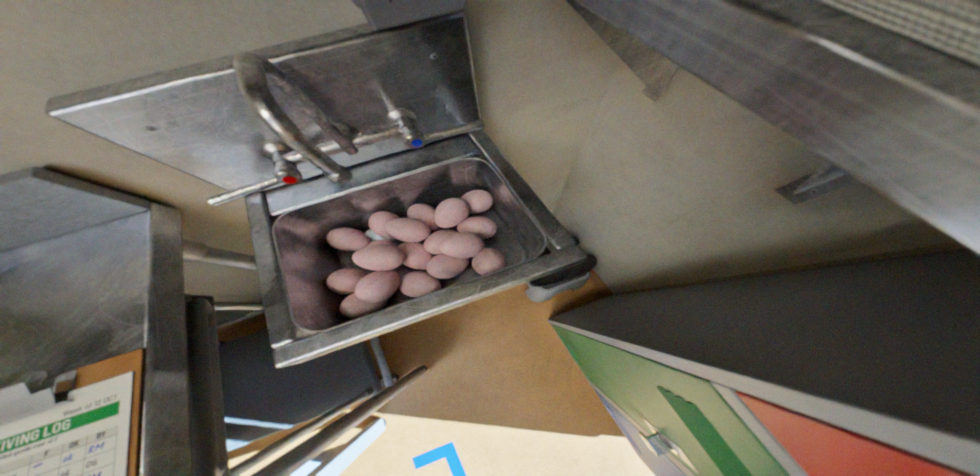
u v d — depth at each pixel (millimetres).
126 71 249
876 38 98
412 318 318
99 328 303
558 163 735
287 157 342
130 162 330
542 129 560
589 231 927
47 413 263
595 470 887
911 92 90
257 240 378
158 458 253
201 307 461
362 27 269
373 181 418
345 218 470
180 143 301
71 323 308
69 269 340
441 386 1021
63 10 204
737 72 128
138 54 241
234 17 240
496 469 902
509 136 544
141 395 269
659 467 594
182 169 332
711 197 437
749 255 433
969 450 84
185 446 274
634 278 822
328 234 465
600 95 520
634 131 506
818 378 136
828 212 312
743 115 335
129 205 356
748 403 174
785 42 109
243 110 291
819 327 189
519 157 635
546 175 782
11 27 203
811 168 304
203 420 381
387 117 360
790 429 152
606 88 507
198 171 343
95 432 253
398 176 422
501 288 330
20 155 283
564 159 725
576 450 913
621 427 776
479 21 314
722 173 399
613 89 496
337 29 274
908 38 97
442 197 515
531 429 946
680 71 373
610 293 1061
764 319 240
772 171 340
